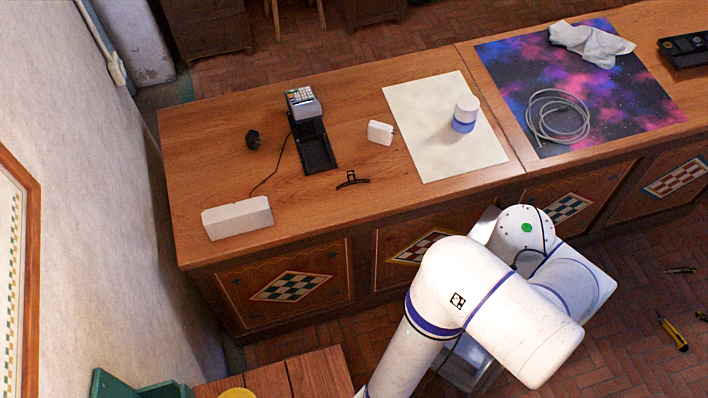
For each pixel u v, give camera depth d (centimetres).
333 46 333.4
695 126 181.0
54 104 109.3
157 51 298.4
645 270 253.9
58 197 98.9
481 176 170.7
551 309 87.0
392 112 184.2
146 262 147.1
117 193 136.8
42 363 77.8
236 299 191.5
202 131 180.6
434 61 197.4
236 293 187.5
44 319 81.7
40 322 80.3
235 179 170.4
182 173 171.7
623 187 208.2
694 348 234.6
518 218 145.7
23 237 79.4
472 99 171.9
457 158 173.9
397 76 193.5
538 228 144.0
